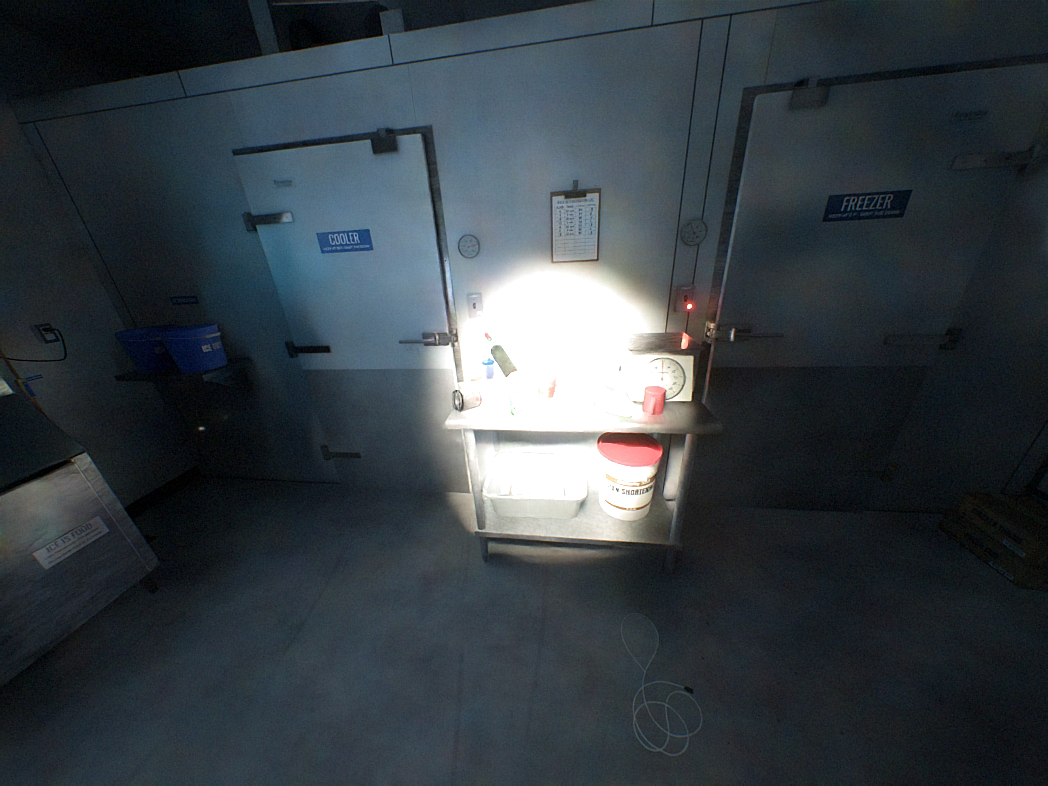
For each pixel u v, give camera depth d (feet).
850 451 5.770
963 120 3.960
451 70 4.580
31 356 5.862
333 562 5.909
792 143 4.267
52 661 4.612
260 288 6.268
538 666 4.259
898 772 3.246
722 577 5.246
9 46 5.598
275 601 5.278
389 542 6.261
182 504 7.600
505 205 5.148
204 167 5.538
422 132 4.905
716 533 6.042
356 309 5.998
